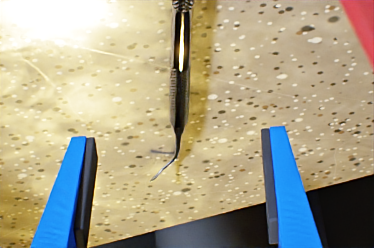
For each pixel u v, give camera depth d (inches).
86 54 11.62
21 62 11.61
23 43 11.30
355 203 91.20
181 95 12.20
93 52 11.61
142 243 89.11
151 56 11.81
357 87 12.95
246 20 11.40
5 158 13.50
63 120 12.83
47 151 13.47
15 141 13.15
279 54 12.08
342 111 13.44
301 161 14.56
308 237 8.12
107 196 14.82
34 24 11.02
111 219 15.52
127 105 12.69
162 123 13.18
